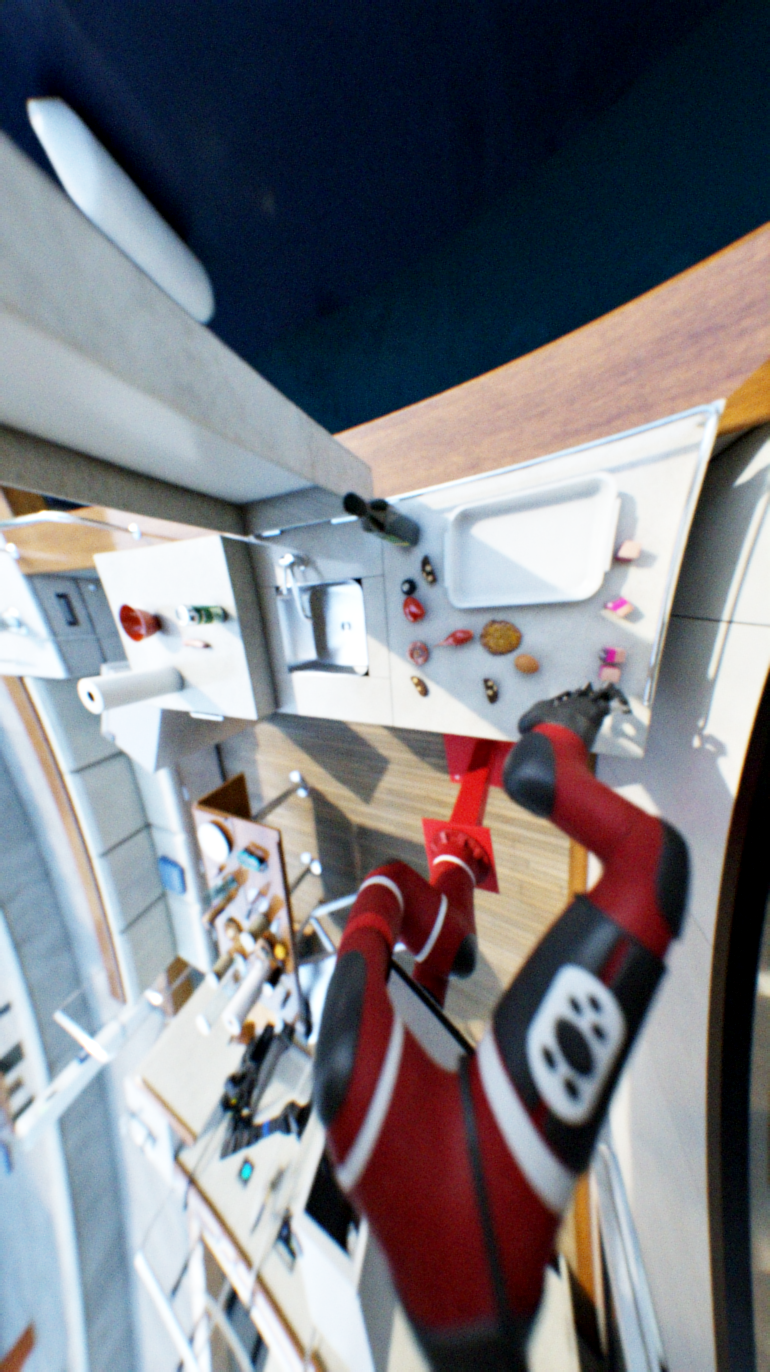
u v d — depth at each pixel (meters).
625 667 0.644
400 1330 2.313
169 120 1.614
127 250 1.781
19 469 0.571
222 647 1.019
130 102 1.591
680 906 0.322
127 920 2.737
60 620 1.956
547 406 0.674
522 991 0.353
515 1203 0.309
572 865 1.730
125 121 1.635
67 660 1.985
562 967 0.338
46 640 1.930
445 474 0.782
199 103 1.567
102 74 1.547
